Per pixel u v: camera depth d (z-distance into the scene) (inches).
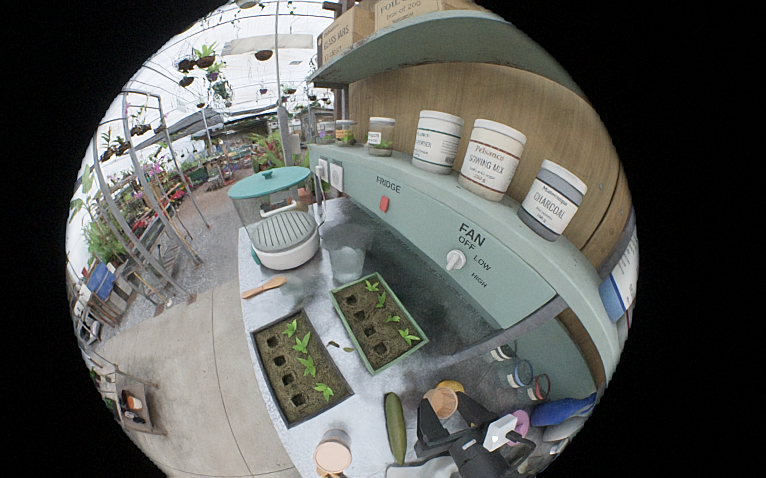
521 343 10.30
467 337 13.49
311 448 7.00
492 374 10.18
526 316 5.79
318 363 10.99
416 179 9.47
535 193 4.86
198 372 31.07
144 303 42.99
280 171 16.90
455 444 3.77
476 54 3.60
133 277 51.24
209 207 117.47
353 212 30.54
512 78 3.81
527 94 3.80
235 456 15.85
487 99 7.12
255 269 20.01
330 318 15.67
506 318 6.58
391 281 19.06
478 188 7.51
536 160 6.54
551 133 4.13
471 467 2.05
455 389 9.12
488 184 6.93
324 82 16.38
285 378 10.32
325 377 10.25
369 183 14.17
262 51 33.24
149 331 34.41
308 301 16.99
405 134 17.35
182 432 14.11
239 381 32.71
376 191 13.79
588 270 3.31
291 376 10.63
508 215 6.36
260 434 23.00
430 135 8.59
